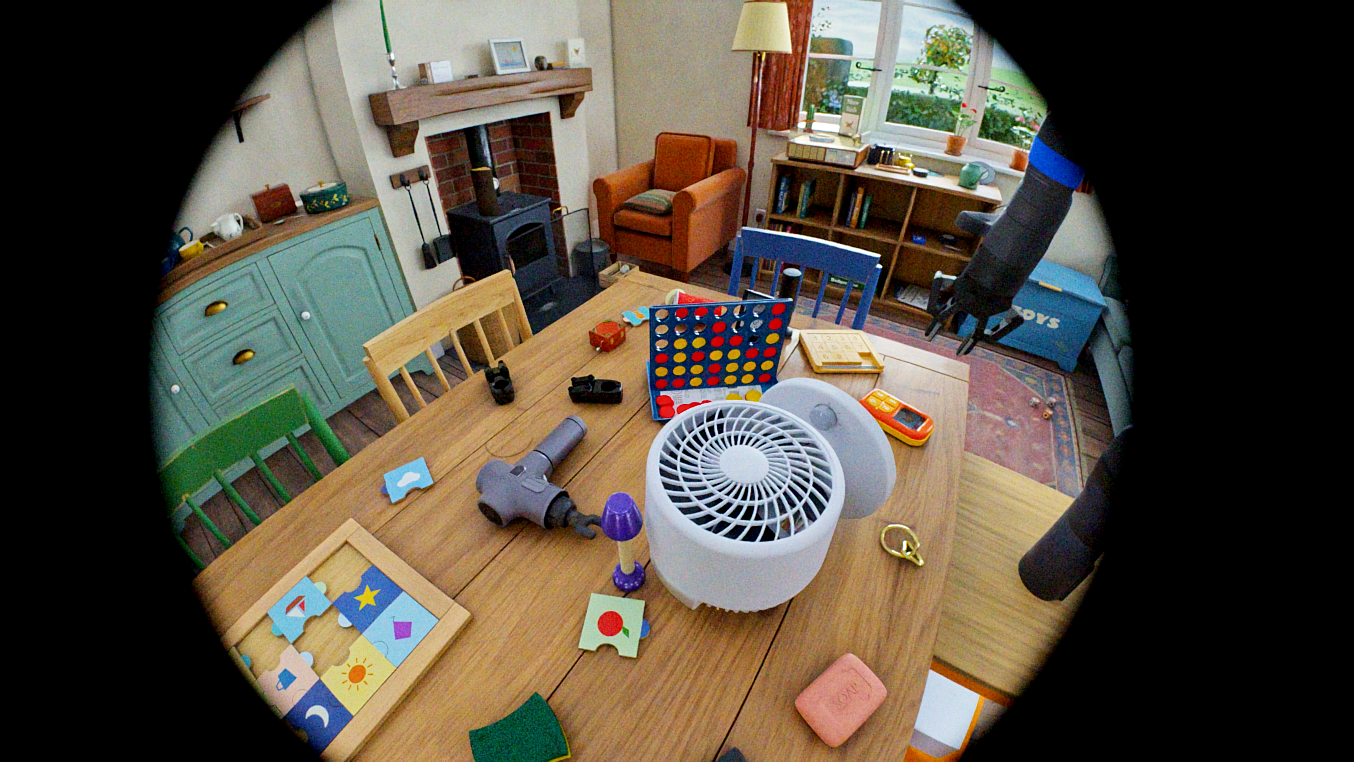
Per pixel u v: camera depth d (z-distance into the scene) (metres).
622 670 0.462
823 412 0.506
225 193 1.455
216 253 1.232
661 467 0.444
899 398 0.808
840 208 2.435
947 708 0.770
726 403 0.507
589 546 0.587
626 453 0.718
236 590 0.515
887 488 0.491
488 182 2.084
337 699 0.414
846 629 0.486
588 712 0.428
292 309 1.501
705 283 2.864
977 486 0.733
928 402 0.796
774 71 2.413
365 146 1.598
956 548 0.642
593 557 0.574
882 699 0.404
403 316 1.913
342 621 0.487
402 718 0.416
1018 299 2.046
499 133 2.460
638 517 0.453
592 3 2.630
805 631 0.488
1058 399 1.861
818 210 2.674
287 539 0.588
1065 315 1.936
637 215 2.696
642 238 2.770
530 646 0.484
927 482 0.650
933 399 0.802
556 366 0.915
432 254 1.994
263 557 0.562
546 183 2.604
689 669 0.461
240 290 1.321
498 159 2.525
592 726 0.418
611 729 0.415
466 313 0.948
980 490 0.726
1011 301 0.521
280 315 1.466
